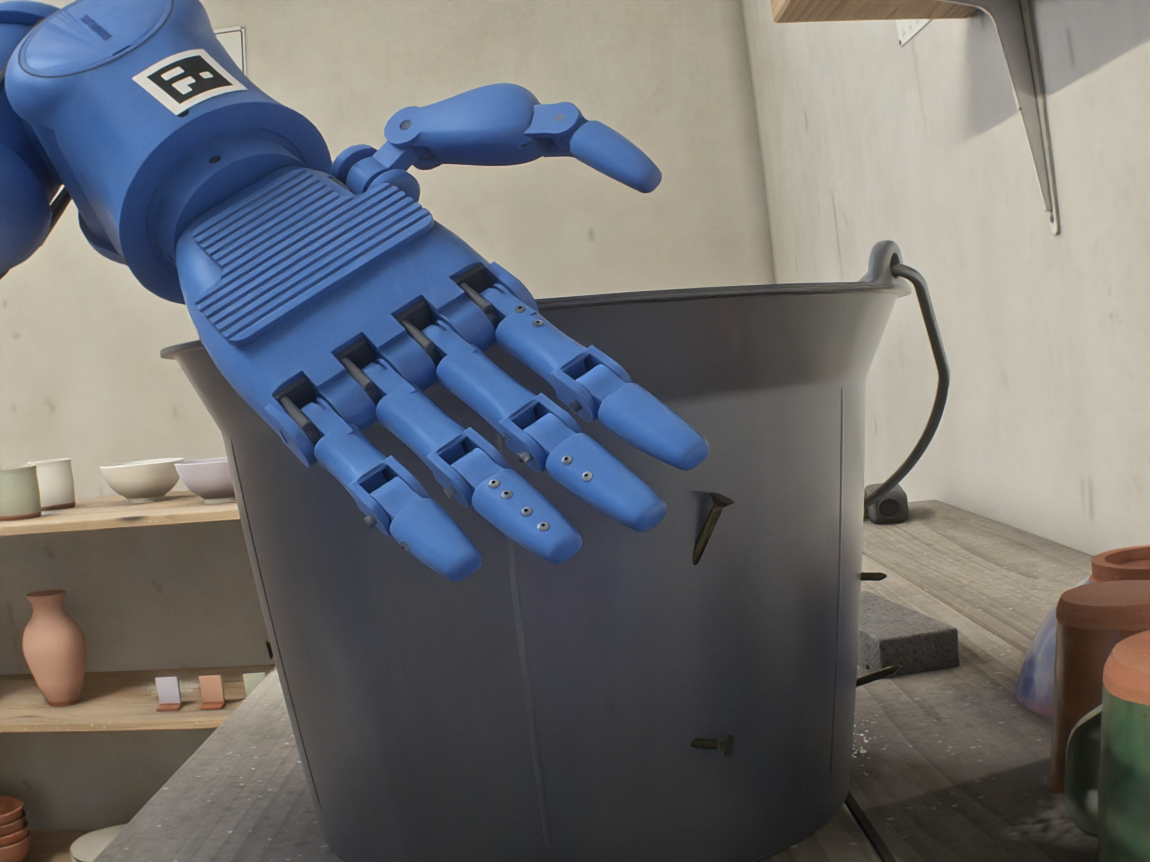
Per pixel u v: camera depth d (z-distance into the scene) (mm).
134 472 2221
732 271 2551
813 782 482
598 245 2546
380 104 2528
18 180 427
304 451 336
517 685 434
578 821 440
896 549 1177
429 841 455
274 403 341
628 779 440
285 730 715
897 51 1470
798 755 473
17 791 2587
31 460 2554
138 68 393
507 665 433
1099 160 944
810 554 467
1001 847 447
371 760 462
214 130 388
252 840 528
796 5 1127
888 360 1713
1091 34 915
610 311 405
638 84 2532
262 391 343
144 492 2249
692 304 412
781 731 464
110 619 2571
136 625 2572
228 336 348
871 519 1356
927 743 589
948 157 1338
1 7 454
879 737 609
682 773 444
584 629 430
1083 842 437
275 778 621
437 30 2522
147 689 2287
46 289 2538
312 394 349
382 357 350
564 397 340
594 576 428
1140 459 933
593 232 2545
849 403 487
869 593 861
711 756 448
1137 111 860
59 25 420
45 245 2534
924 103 1395
